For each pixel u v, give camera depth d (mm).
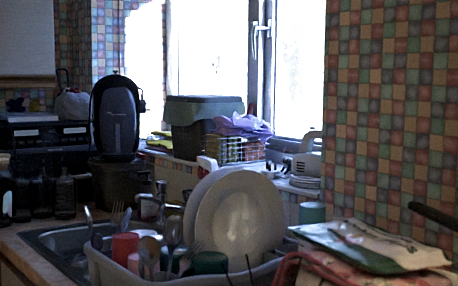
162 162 2186
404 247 915
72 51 2551
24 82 2178
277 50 2011
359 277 881
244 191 1422
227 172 1441
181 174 2066
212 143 1864
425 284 872
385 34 1310
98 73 2399
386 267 856
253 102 2068
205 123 1963
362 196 1392
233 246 1408
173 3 2488
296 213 1580
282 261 1032
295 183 1589
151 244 1148
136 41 2471
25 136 2170
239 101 2031
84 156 2296
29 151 2174
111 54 2423
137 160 2172
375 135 1349
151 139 2420
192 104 1949
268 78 2040
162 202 1989
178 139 2060
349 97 1408
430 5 1211
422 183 1252
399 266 864
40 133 2202
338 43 1427
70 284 1442
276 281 1061
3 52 2116
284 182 1653
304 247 1246
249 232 1434
